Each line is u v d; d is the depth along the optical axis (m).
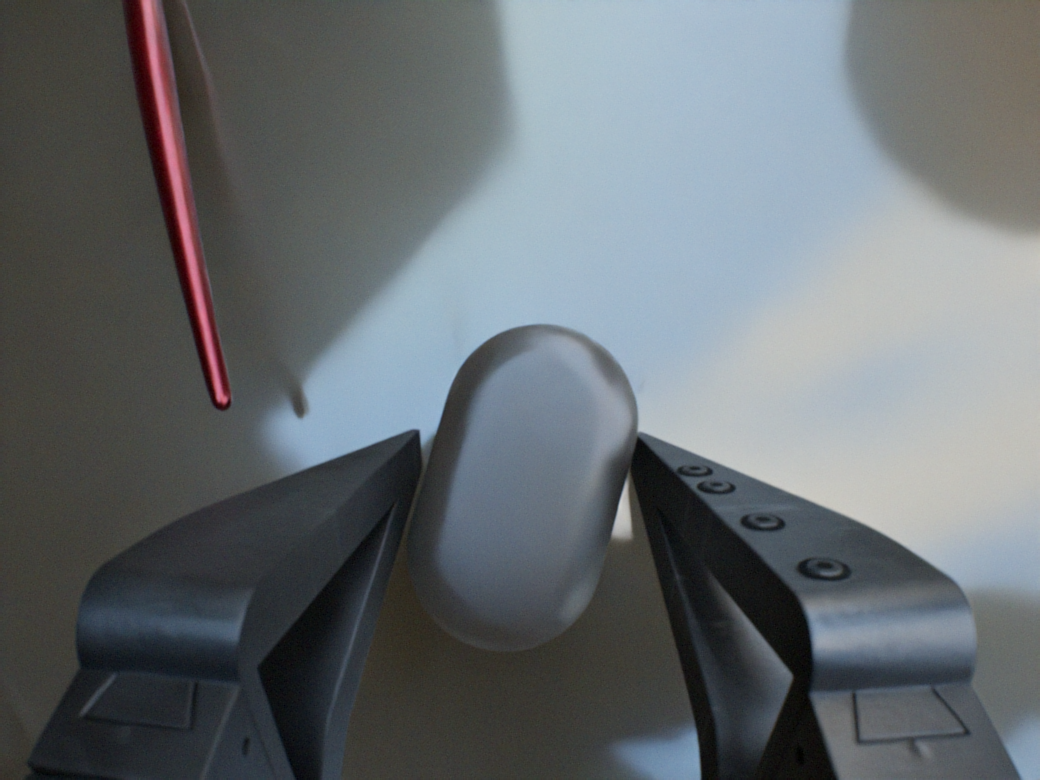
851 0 0.159
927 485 0.148
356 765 0.150
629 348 0.155
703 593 0.114
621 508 0.152
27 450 0.161
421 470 0.147
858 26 0.158
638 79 0.160
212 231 0.163
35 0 0.173
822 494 0.149
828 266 0.154
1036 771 0.140
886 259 0.153
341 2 0.166
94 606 0.070
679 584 0.116
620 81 0.160
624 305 0.156
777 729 0.076
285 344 0.159
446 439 0.128
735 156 0.157
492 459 0.125
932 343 0.151
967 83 0.156
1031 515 0.146
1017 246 0.151
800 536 0.087
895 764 0.061
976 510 0.147
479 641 0.124
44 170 0.167
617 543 0.151
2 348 0.164
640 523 0.151
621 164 0.158
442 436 0.129
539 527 0.124
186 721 0.066
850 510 0.149
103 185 0.166
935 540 0.147
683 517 0.111
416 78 0.163
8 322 0.164
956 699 0.067
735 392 0.152
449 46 0.163
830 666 0.068
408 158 0.161
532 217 0.159
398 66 0.164
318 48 0.165
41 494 0.160
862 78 0.157
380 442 0.132
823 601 0.071
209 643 0.069
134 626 0.069
